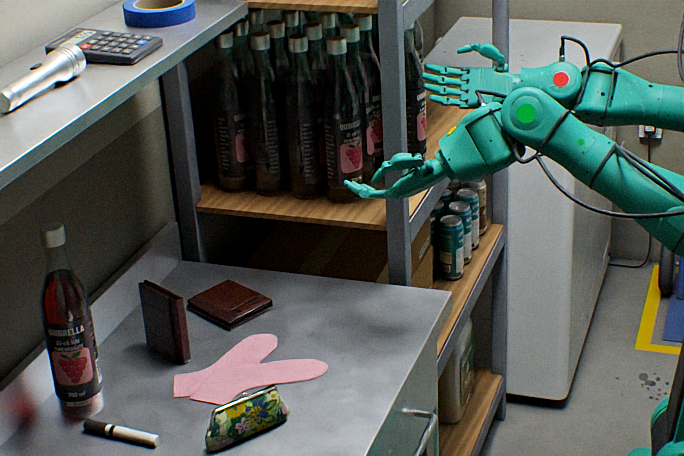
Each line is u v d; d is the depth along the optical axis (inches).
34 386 73.61
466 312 108.09
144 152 85.93
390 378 75.53
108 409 73.83
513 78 88.97
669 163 156.54
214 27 74.75
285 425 71.50
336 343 79.58
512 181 122.36
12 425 71.75
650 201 72.31
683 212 70.40
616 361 141.56
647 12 149.06
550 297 126.74
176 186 90.18
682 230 71.83
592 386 137.12
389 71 80.78
